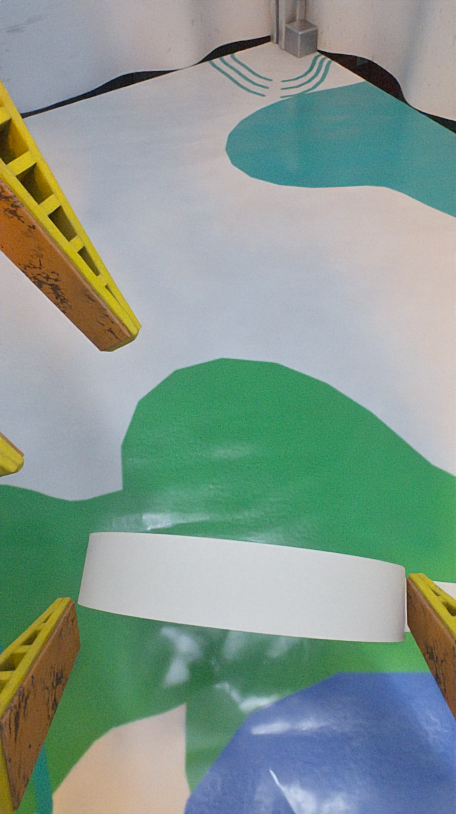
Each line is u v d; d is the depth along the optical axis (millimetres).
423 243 433
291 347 377
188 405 353
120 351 385
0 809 109
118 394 362
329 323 389
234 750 241
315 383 358
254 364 370
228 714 249
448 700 132
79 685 260
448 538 292
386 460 321
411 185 480
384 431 333
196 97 598
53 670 141
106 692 258
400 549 290
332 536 296
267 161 515
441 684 137
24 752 120
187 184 501
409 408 342
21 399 365
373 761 236
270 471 322
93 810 232
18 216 132
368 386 354
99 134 564
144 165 524
